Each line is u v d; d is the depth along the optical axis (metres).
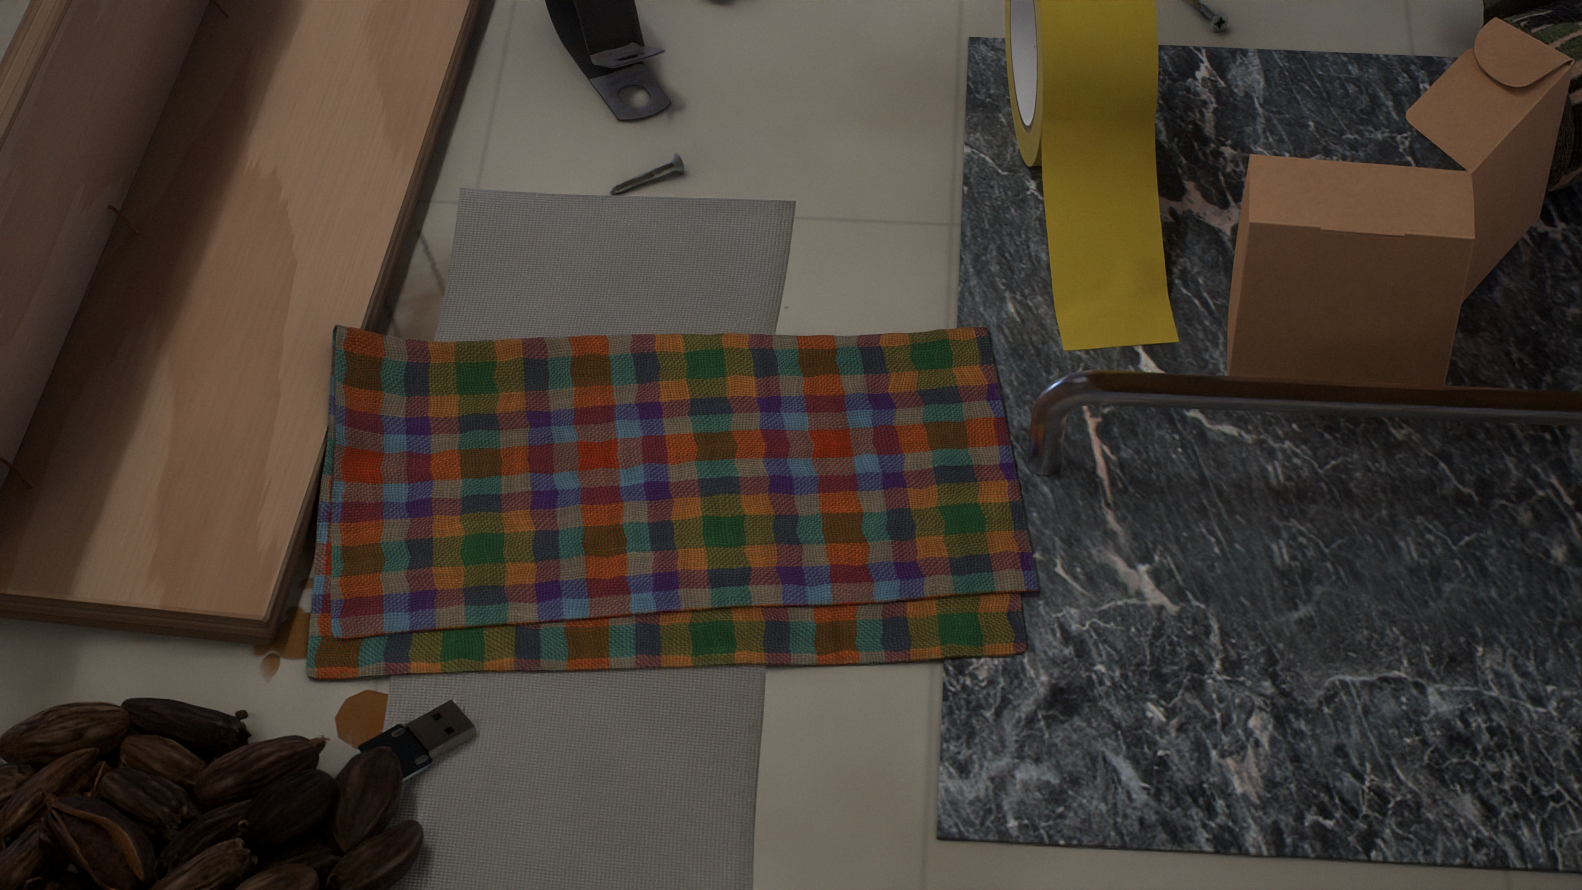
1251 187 0.927
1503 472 0.942
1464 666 0.889
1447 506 0.932
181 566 0.899
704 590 0.904
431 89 1.048
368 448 0.939
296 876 0.817
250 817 0.827
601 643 0.892
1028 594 0.907
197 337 0.965
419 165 1.023
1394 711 0.877
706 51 1.081
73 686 0.884
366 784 0.839
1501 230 0.986
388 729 0.868
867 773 0.863
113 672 0.887
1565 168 1.000
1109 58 0.983
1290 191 0.925
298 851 0.829
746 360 0.970
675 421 0.952
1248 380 0.915
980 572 0.910
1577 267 1.005
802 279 1.001
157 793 0.838
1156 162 1.039
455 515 0.924
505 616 0.897
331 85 1.049
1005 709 0.877
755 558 0.913
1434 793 0.857
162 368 0.955
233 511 0.914
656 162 1.041
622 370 0.967
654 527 0.922
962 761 0.865
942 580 0.908
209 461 0.928
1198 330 0.984
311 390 0.949
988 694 0.881
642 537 0.919
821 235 1.016
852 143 1.048
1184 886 0.837
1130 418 0.957
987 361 0.970
